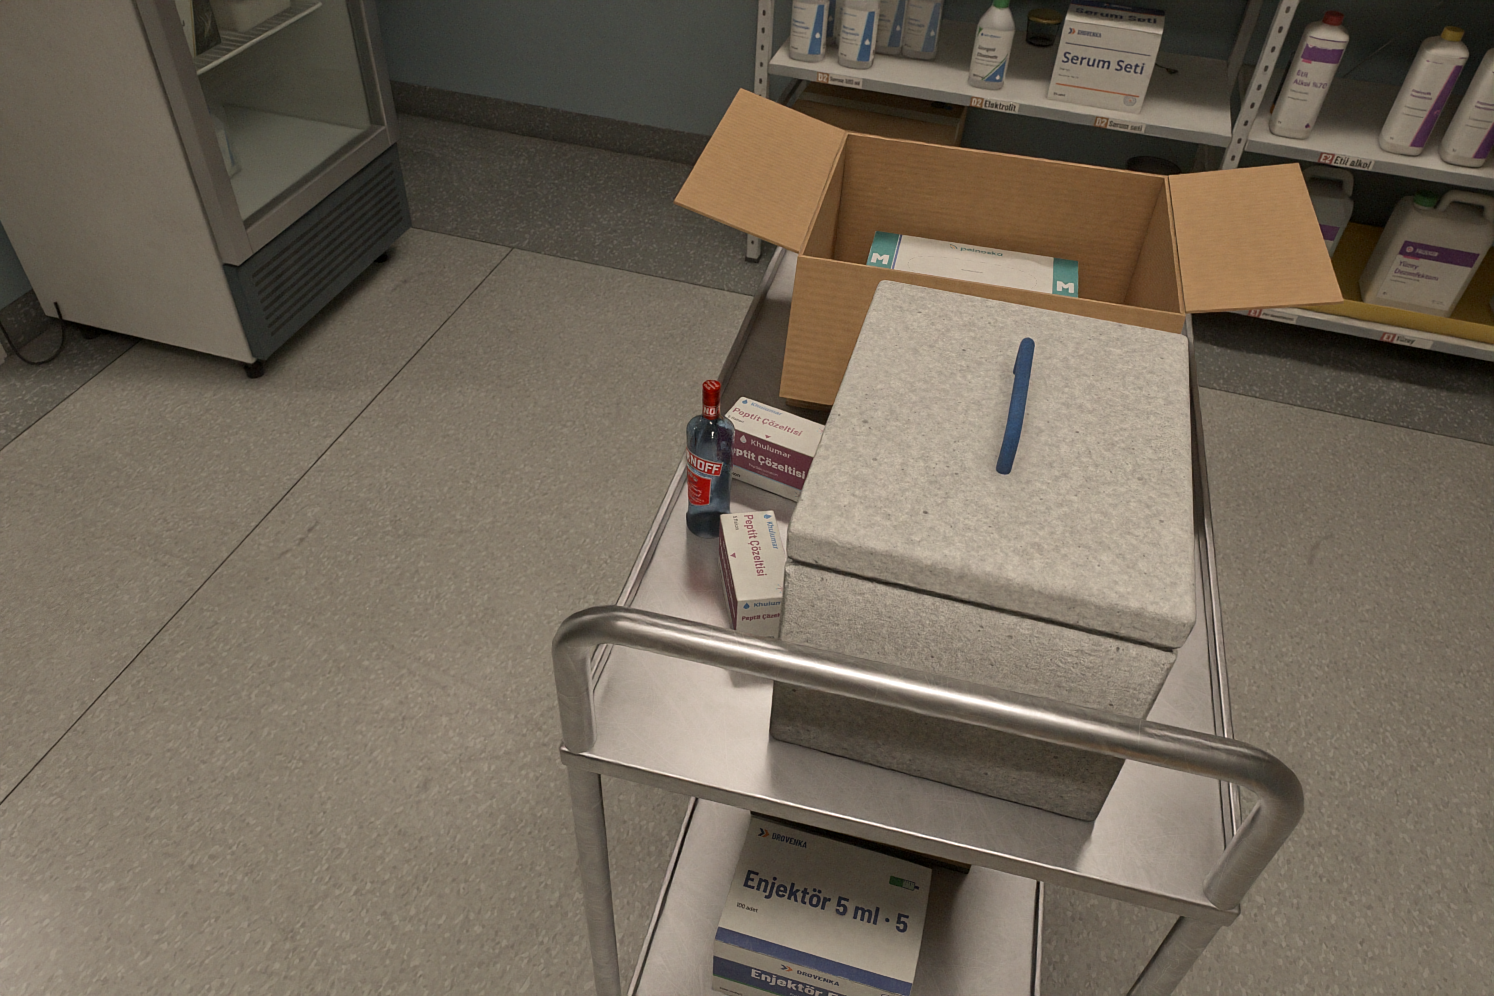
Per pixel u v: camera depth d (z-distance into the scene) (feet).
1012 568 2.062
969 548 2.096
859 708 2.432
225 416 7.459
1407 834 5.457
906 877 4.177
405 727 5.676
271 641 6.053
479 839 5.228
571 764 2.597
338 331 8.246
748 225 3.201
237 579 6.378
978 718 2.115
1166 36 8.546
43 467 7.011
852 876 4.172
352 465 7.147
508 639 6.133
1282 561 6.849
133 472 7.011
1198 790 2.556
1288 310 8.165
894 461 2.276
